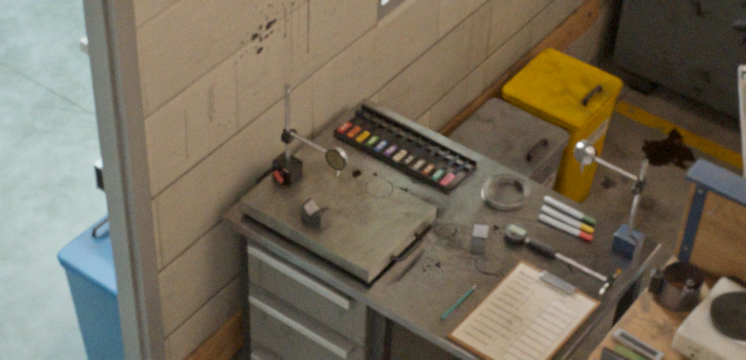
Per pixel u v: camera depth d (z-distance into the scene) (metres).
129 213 3.373
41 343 4.444
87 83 5.394
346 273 3.469
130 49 3.062
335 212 3.550
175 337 3.767
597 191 5.045
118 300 3.642
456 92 4.569
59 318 4.523
